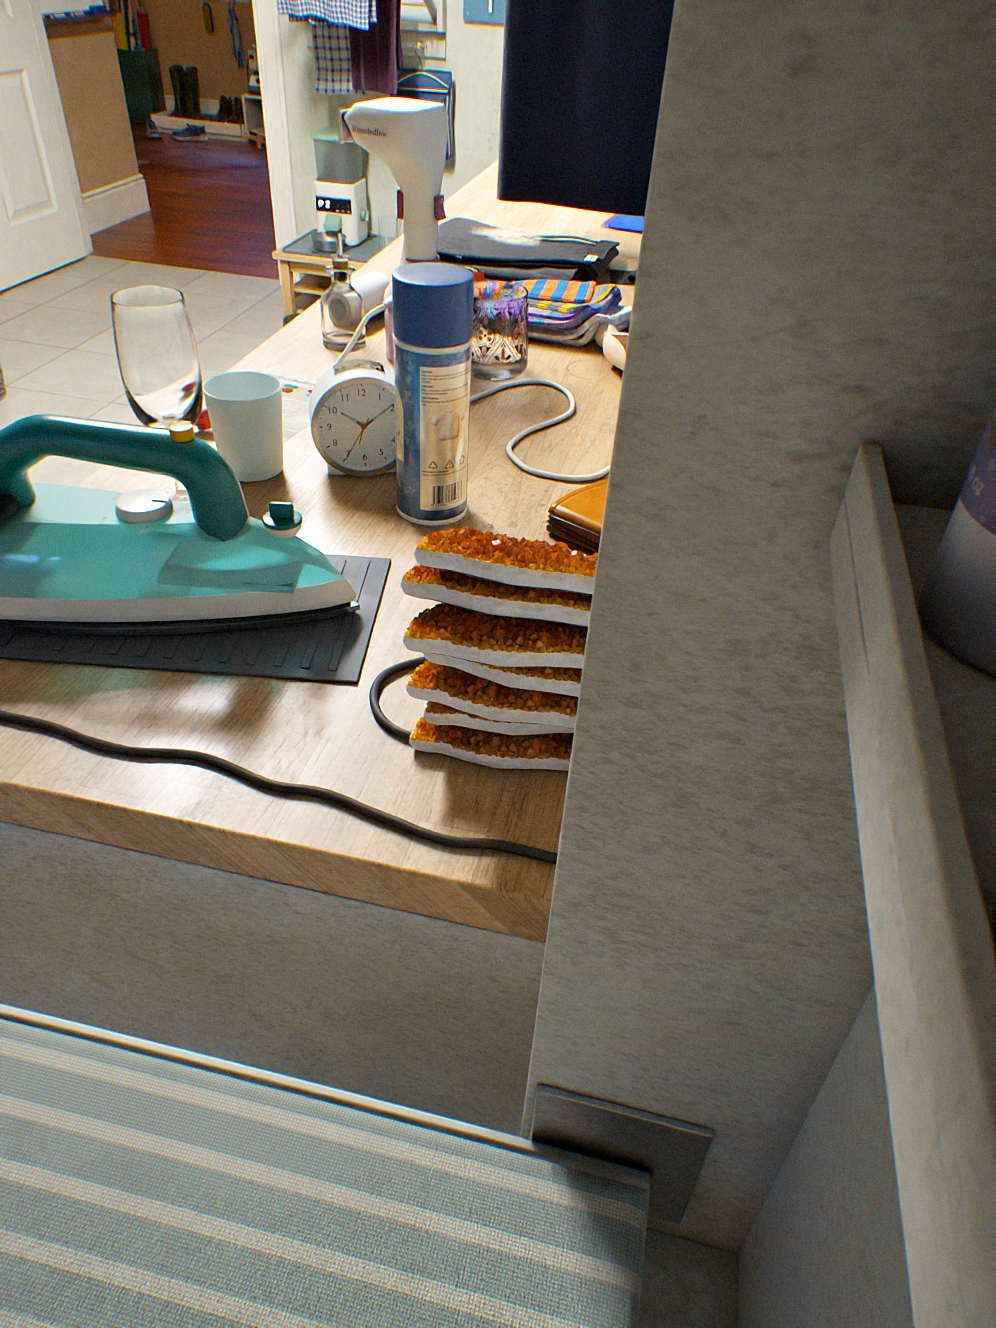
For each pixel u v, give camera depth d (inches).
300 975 24.70
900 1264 10.59
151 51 283.55
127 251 185.32
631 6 54.56
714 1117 16.22
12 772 22.96
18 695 25.21
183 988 26.53
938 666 6.94
